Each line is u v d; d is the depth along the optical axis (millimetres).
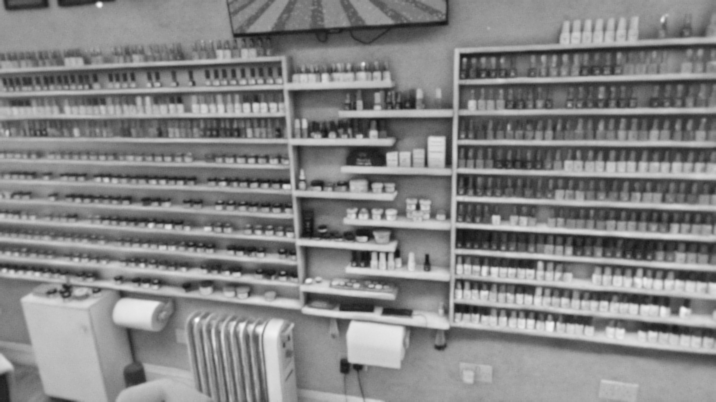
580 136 1752
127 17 2192
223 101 2173
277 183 2146
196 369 2399
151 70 2230
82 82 2297
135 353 2781
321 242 2127
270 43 1986
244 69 2050
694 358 1926
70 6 2257
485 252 1963
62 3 2242
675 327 1855
